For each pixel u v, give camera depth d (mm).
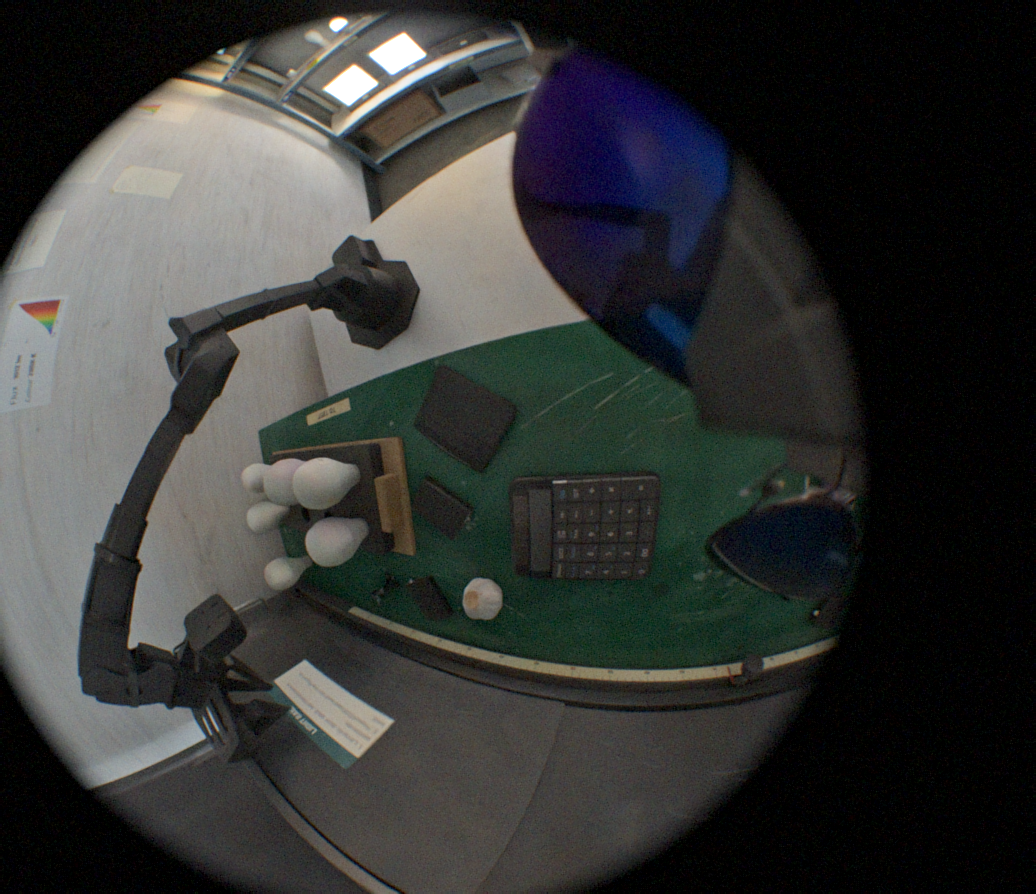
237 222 471
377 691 265
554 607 248
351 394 363
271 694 249
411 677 285
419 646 353
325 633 395
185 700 113
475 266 367
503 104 434
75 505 228
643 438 174
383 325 493
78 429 237
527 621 271
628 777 73
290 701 241
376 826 85
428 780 135
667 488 165
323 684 277
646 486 167
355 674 298
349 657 334
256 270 563
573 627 237
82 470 247
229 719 116
